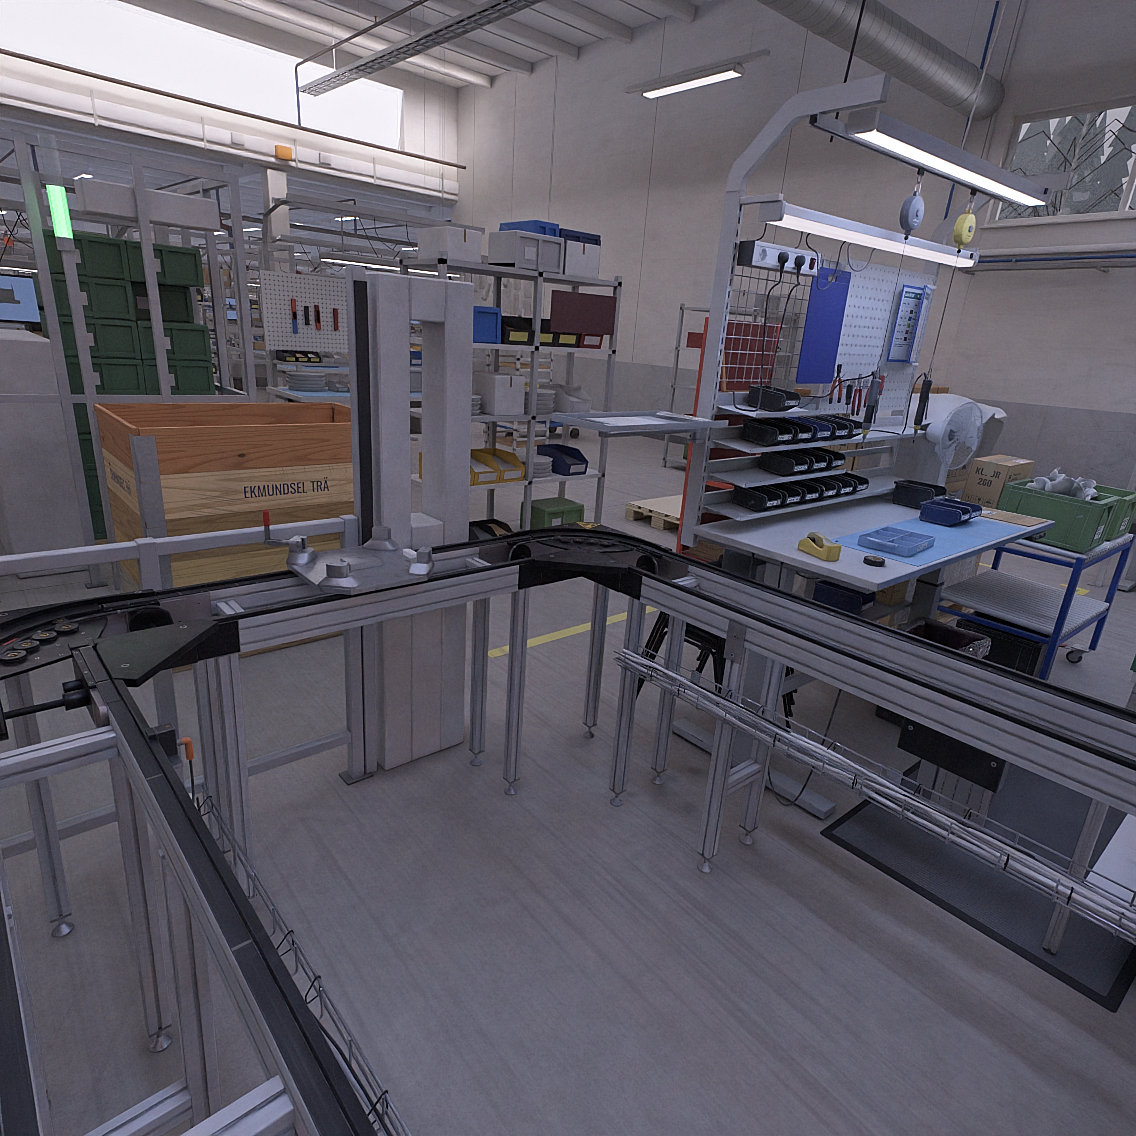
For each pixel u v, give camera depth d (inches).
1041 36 286.45
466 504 102.92
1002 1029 74.43
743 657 82.62
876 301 123.68
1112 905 55.87
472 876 88.54
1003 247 305.34
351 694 100.44
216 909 36.73
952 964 81.48
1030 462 146.89
